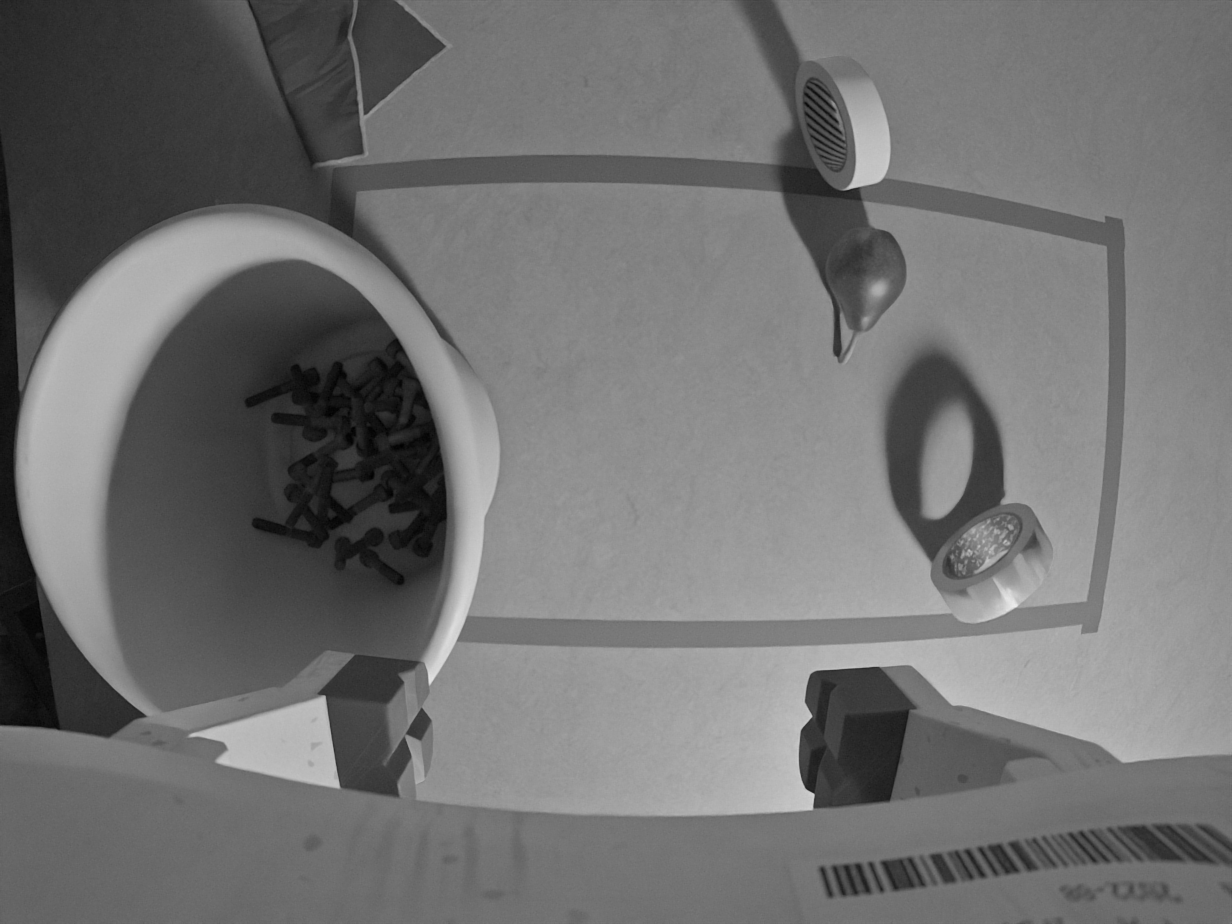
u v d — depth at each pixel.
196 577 0.428
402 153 0.547
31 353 0.563
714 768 0.612
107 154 0.539
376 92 0.538
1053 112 0.539
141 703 0.314
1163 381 0.570
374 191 0.550
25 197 0.543
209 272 0.342
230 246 0.311
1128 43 0.529
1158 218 0.550
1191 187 0.546
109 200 0.545
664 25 0.533
